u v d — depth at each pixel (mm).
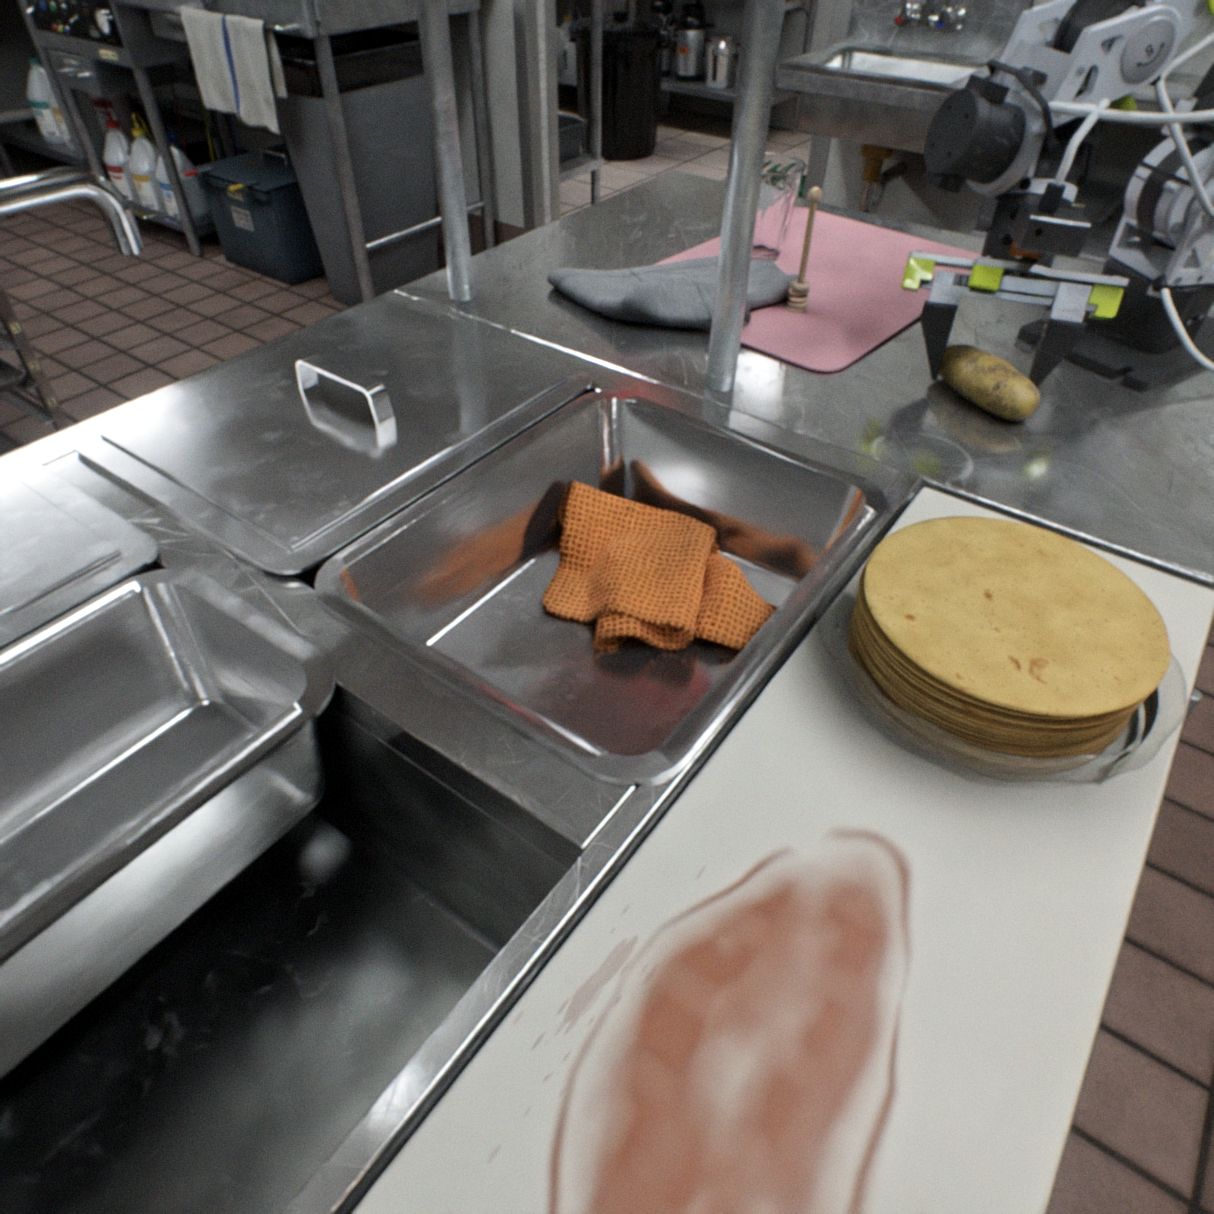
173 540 544
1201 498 592
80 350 2686
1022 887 371
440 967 531
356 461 596
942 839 388
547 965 344
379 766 489
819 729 436
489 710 440
